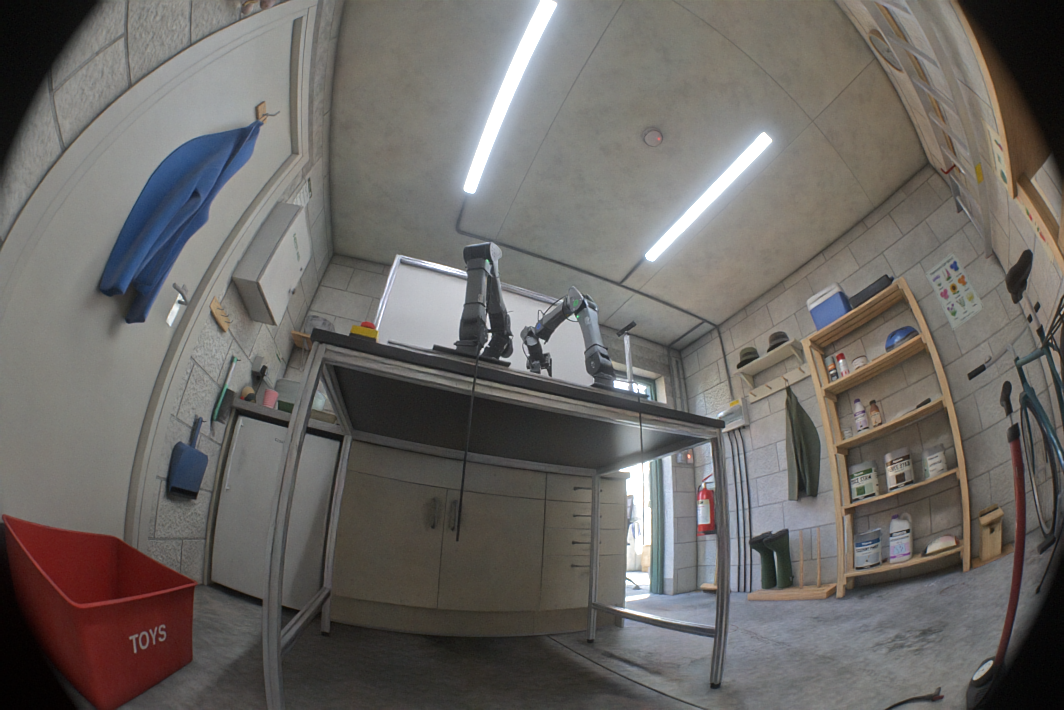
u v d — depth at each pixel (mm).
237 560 996
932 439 997
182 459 789
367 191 1908
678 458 2861
